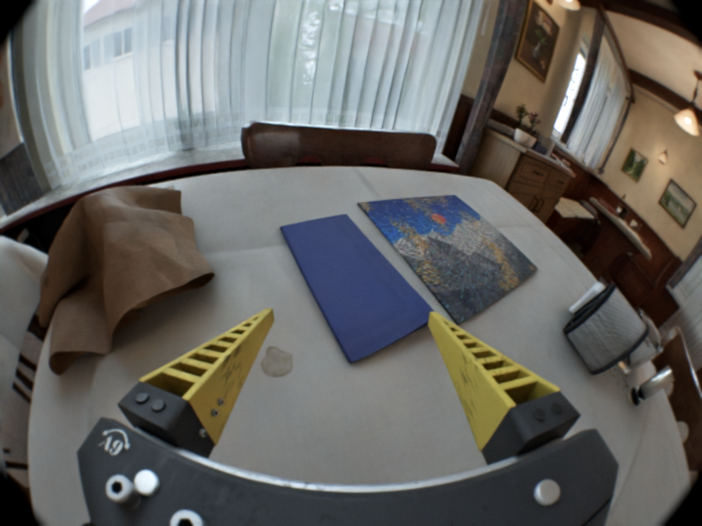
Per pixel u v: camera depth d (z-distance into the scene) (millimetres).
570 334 176
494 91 850
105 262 106
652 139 944
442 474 97
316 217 272
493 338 181
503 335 184
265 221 253
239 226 240
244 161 759
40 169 378
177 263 148
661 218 1104
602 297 138
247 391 124
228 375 69
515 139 891
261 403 120
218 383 62
